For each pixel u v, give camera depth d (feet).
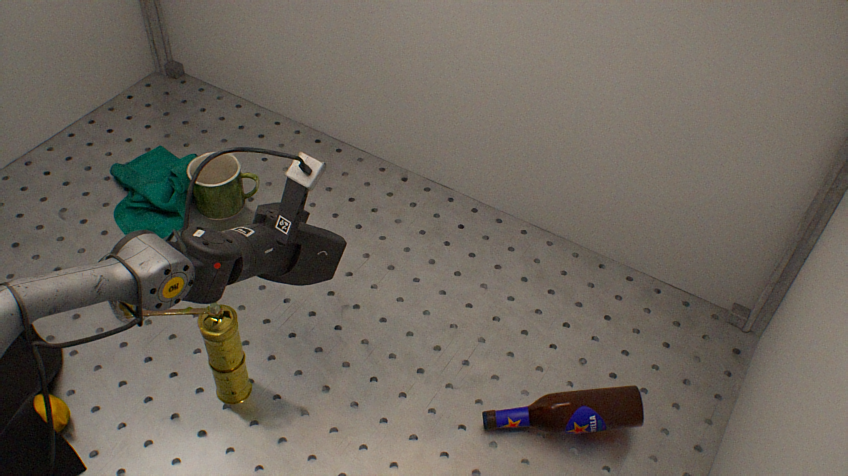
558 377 3.954
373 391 3.834
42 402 3.494
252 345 3.981
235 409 3.719
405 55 4.398
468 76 4.257
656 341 4.150
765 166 3.665
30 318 2.315
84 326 4.001
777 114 3.475
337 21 4.506
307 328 4.076
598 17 3.636
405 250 4.541
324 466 3.543
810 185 3.605
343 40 4.575
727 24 3.341
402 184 4.895
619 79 3.783
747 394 3.576
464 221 4.698
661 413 3.841
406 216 4.699
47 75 4.790
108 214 4.566
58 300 2.372
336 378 3.873
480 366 3.974
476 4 3.941
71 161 4.867
